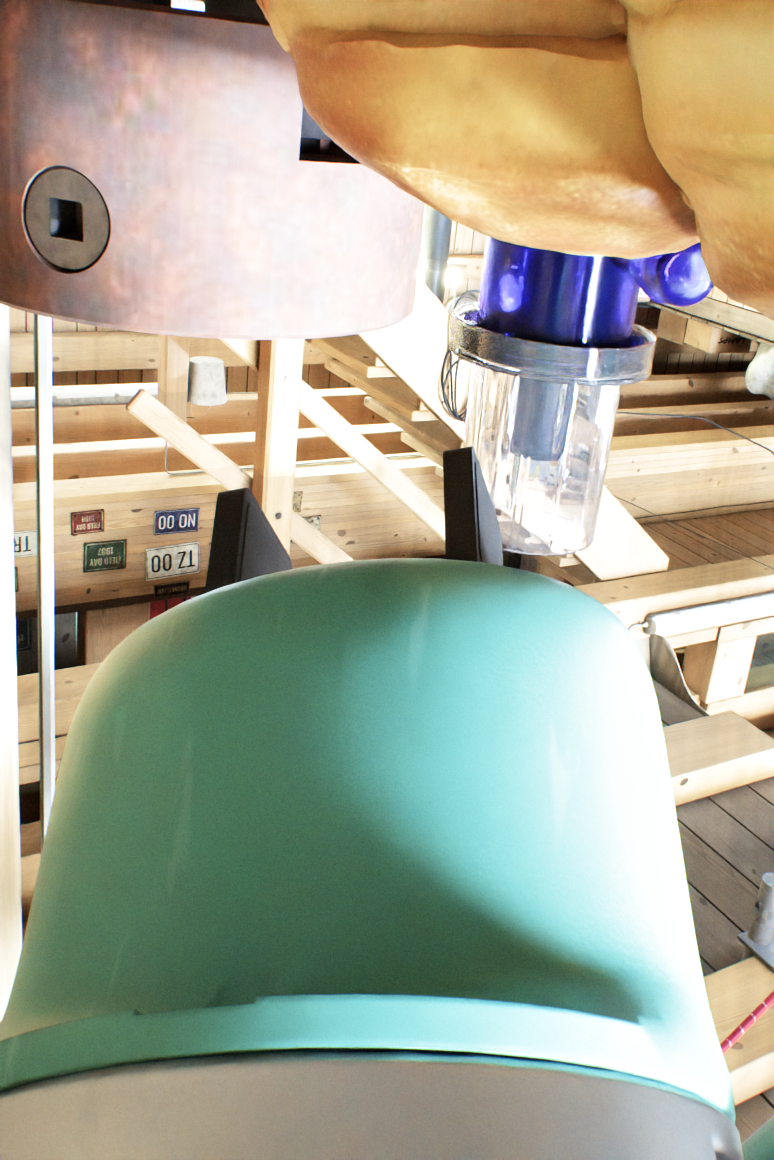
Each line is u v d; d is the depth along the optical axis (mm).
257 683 119
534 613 125
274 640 122
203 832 110
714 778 2973
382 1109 82
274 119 204
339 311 226
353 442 4122
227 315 214
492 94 124
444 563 129
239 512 156
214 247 209
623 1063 91
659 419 7225
